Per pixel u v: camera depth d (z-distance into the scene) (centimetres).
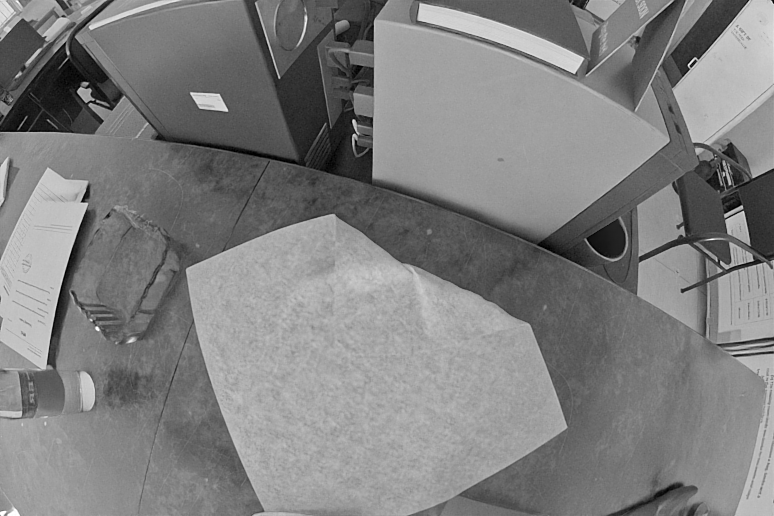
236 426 30.4
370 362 31.2
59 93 136.0
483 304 30.9
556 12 13.0
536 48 13.3
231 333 32.6
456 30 14.6
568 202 25.8
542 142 20.5
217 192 37.0
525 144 21.7
